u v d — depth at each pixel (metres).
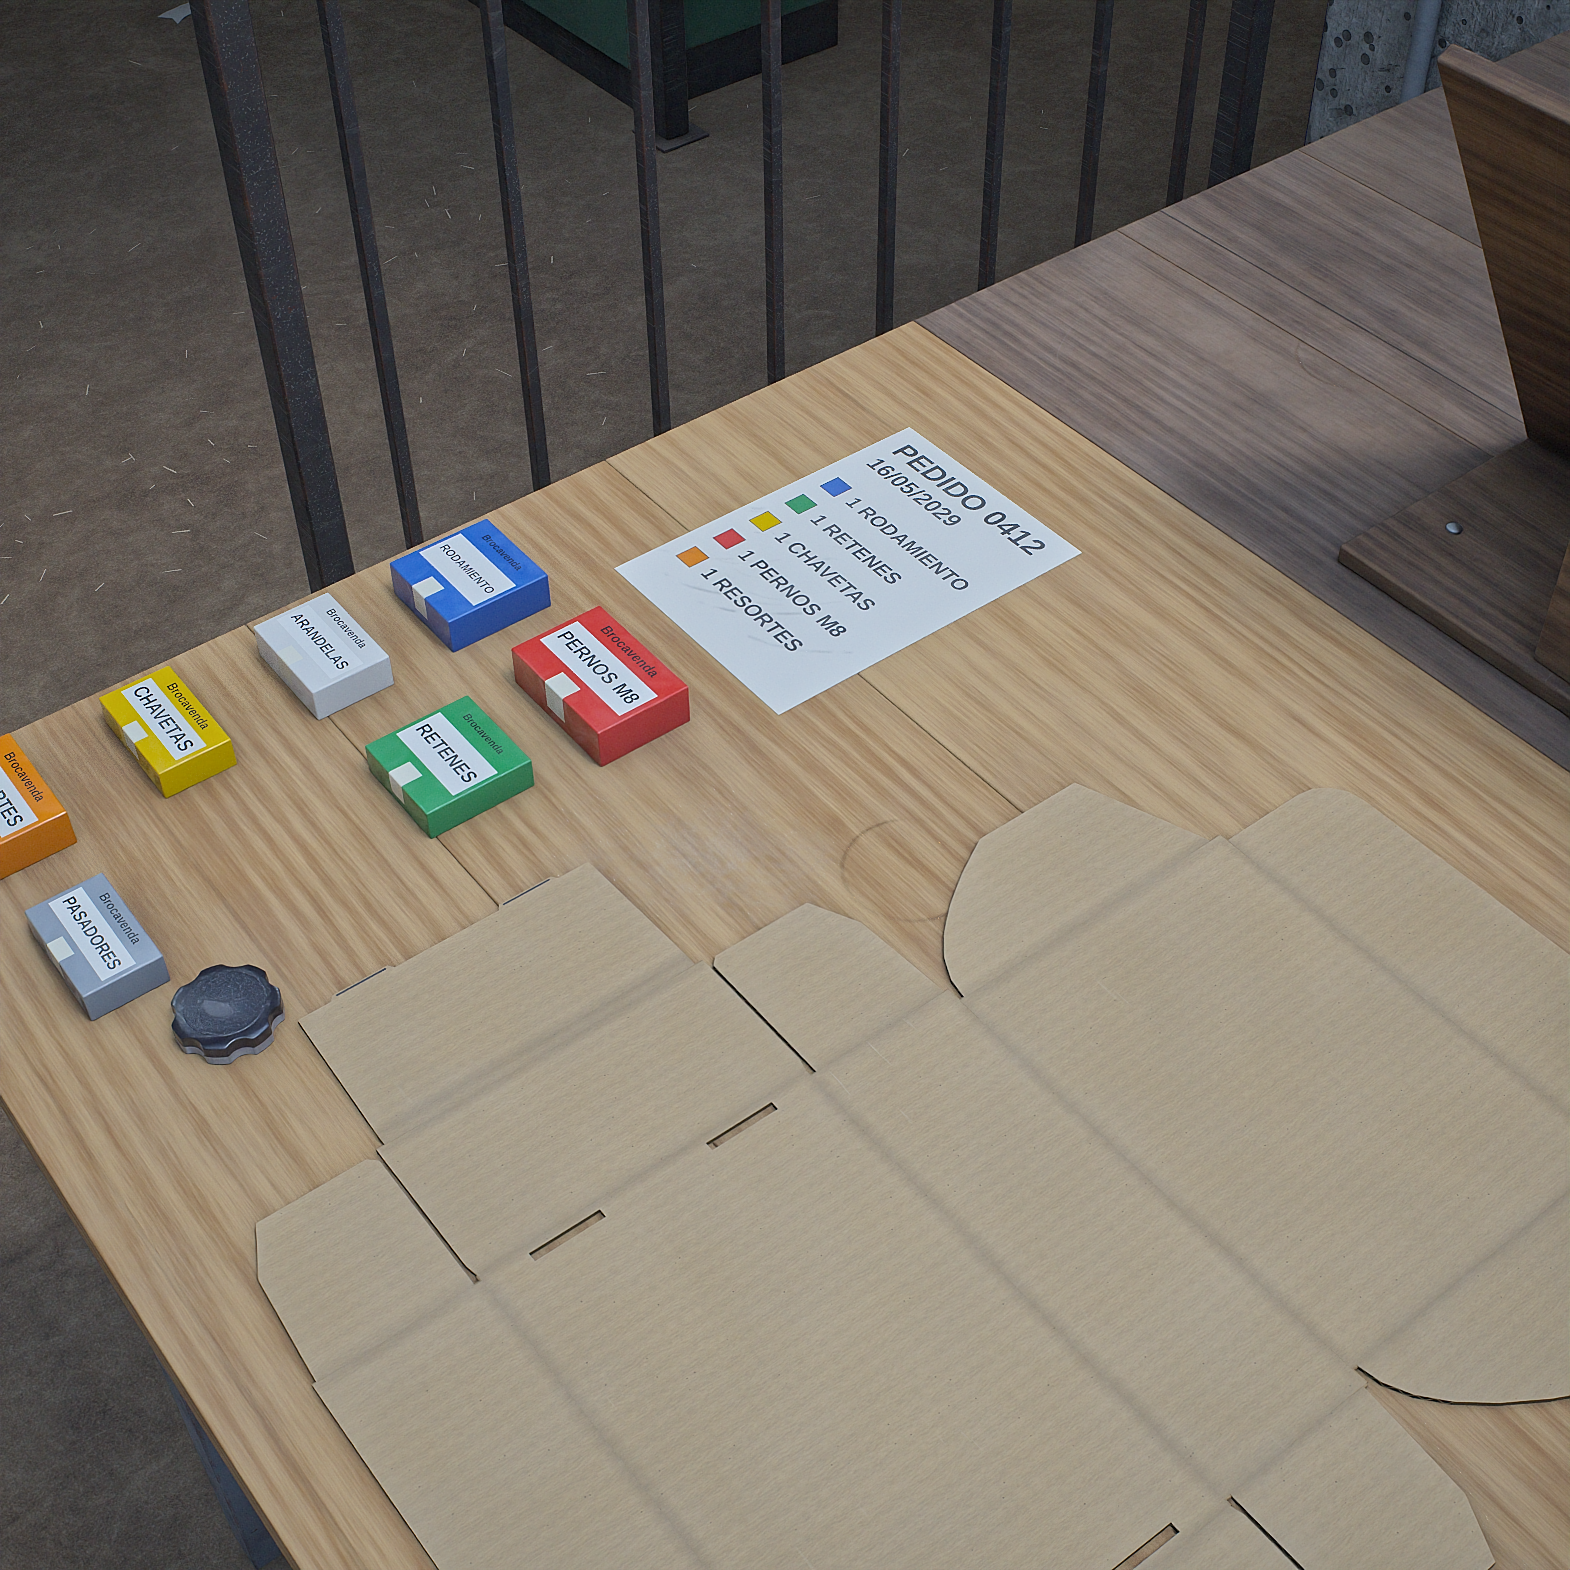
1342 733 1.091
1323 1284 0.864
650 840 1.046
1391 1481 0.803
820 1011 0.966
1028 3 3.373
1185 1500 0.800
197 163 3.061
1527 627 1.127
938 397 1.298
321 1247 0.883
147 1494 1.640
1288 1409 0.825
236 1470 0.820
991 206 1.963
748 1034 0.958
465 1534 0.795
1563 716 1.097
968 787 1.068
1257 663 1.128
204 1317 0.864
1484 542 1.177
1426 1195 0.893
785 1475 0.810
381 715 1.110
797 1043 0.954
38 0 3.447
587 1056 0.951
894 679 1.123
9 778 1.051
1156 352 1.329
